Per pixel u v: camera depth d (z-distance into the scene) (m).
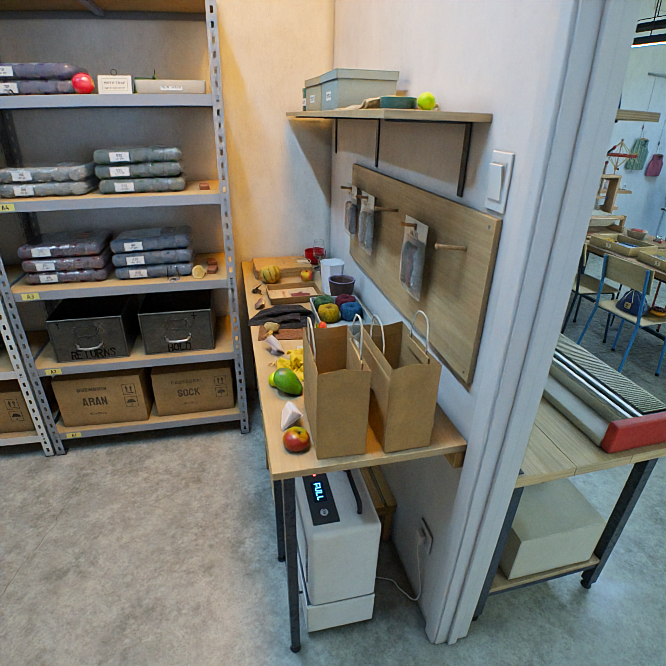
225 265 2.163
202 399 2.301
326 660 1.381
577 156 0.733
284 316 1.739
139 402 2.201
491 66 0.872
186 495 1.995
